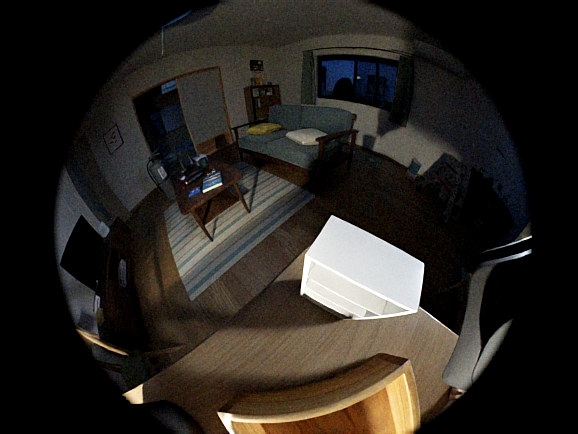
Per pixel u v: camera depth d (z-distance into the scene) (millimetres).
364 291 62
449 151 938
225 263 889
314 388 58
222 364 79
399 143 1610
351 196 1296
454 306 466
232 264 885
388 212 1154
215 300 725
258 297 131
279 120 1562
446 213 939
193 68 778
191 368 66
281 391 60
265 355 92
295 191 1345
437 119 792
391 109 1244
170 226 1129
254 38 708
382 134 1736
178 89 929
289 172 1594
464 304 228
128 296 458
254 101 2078
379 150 1988
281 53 1361
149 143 2189
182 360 70
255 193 1353
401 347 78
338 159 1303
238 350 93
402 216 1119
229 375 72
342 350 91
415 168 1424
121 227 755
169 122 2374
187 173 989
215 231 1068
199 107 1500
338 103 1841
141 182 1387
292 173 1577
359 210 1174
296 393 54
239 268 873
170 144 2866
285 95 2342
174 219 1191
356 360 82
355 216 1130
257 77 1747
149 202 1514
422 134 1179
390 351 79
